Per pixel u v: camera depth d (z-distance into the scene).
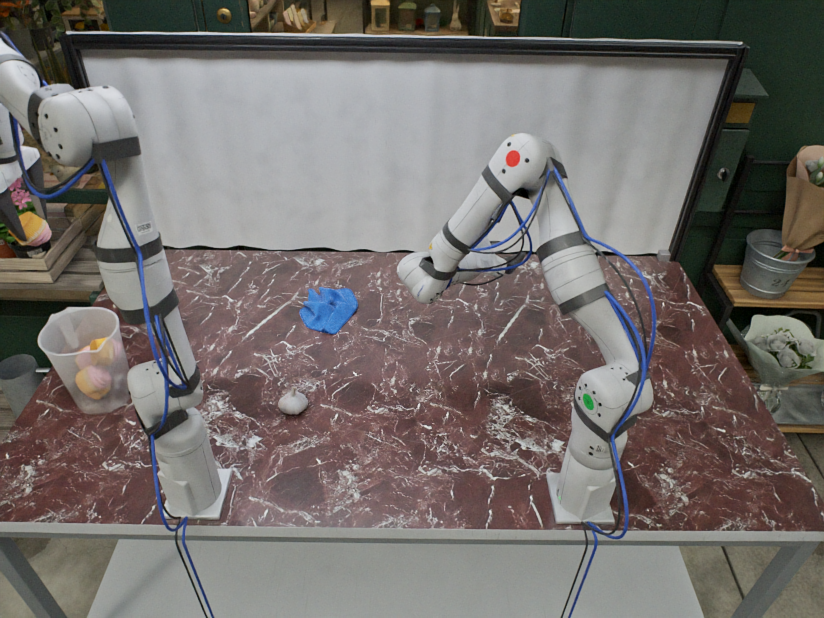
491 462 1.257
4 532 1.171
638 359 0.937
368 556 1.763
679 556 1.774
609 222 1.834
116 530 1.145
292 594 1.671
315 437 1.302
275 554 1.763
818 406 2.064
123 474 1.220
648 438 1.312
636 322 1.622
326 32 4.168
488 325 1.603
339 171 1.718
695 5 1.627
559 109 1.609
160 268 0.895
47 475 1.215
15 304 2.329
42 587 1.352
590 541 1.178
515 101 1.599
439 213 1.804
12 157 1.037
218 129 1.658
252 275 1.766
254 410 1.360
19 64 0.831
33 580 1.319
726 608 1.885
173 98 1.599
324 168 1.722
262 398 1.388
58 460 1.244
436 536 1.151
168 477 1.085
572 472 1.096
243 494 1.188
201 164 1.709
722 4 1.623
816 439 2.419
